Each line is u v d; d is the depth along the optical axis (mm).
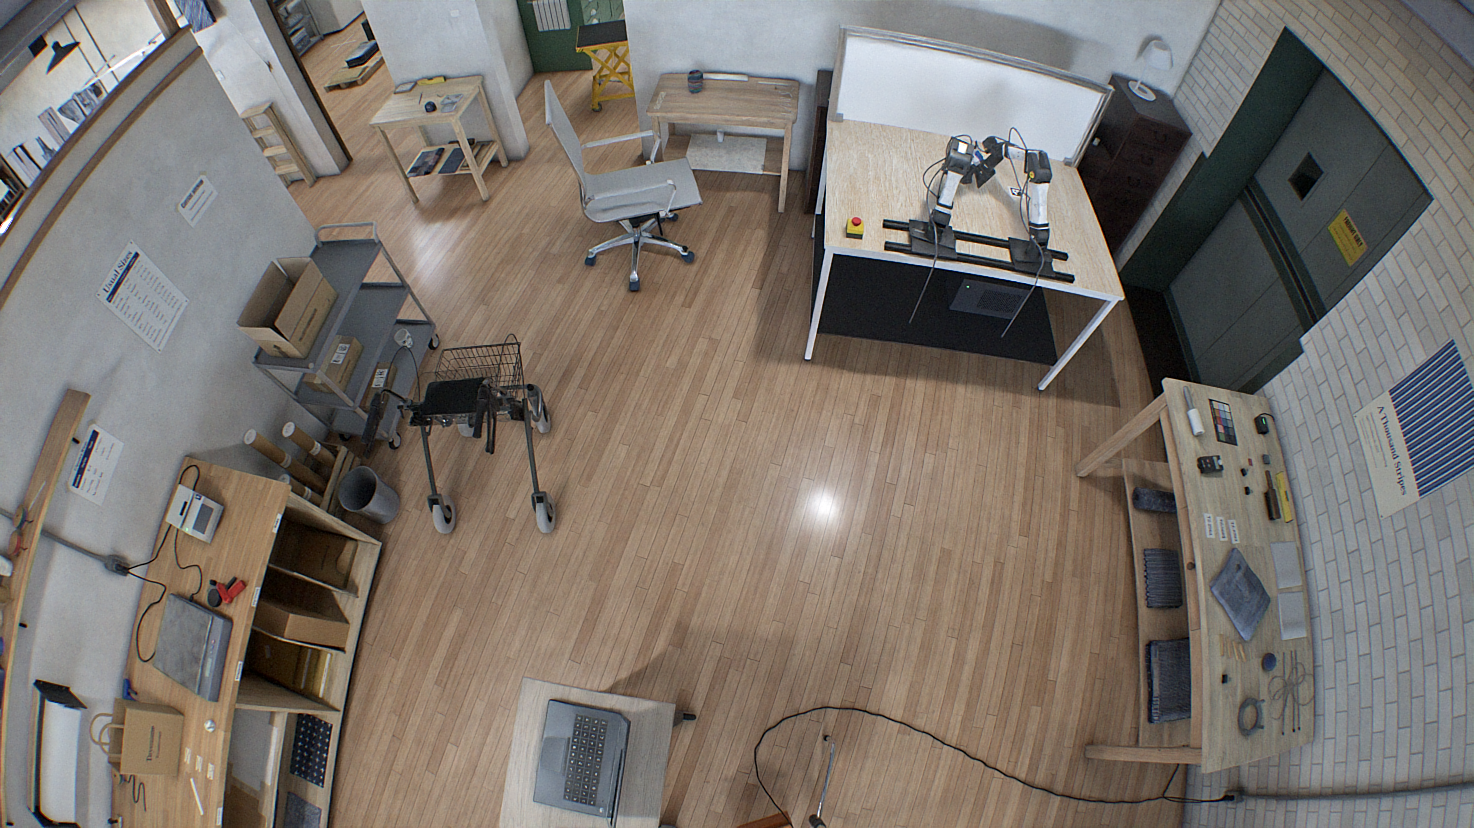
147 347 1565
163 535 1656
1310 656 1377
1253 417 1876
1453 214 743
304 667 2168
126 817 1072
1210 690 1393
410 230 3629
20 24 629
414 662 2340
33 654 913
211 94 1573
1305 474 1646
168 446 1727
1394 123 935
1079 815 1940
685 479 2765
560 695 1520
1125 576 2467
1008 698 2242
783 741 2209
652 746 1456
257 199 2054
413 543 2611
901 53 2275
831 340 3122
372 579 2503
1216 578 1565
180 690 1378
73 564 1187
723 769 2157
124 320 1422
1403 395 1097
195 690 1328
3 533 859
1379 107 992
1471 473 734
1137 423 2201
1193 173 2443
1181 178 2575
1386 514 1144
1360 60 1008
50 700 876
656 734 1473
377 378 2786
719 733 2230
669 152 3449
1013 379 3004
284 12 5174
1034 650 2336
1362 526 1267
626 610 2480
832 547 2603
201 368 1894
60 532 1136
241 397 2174
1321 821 994
